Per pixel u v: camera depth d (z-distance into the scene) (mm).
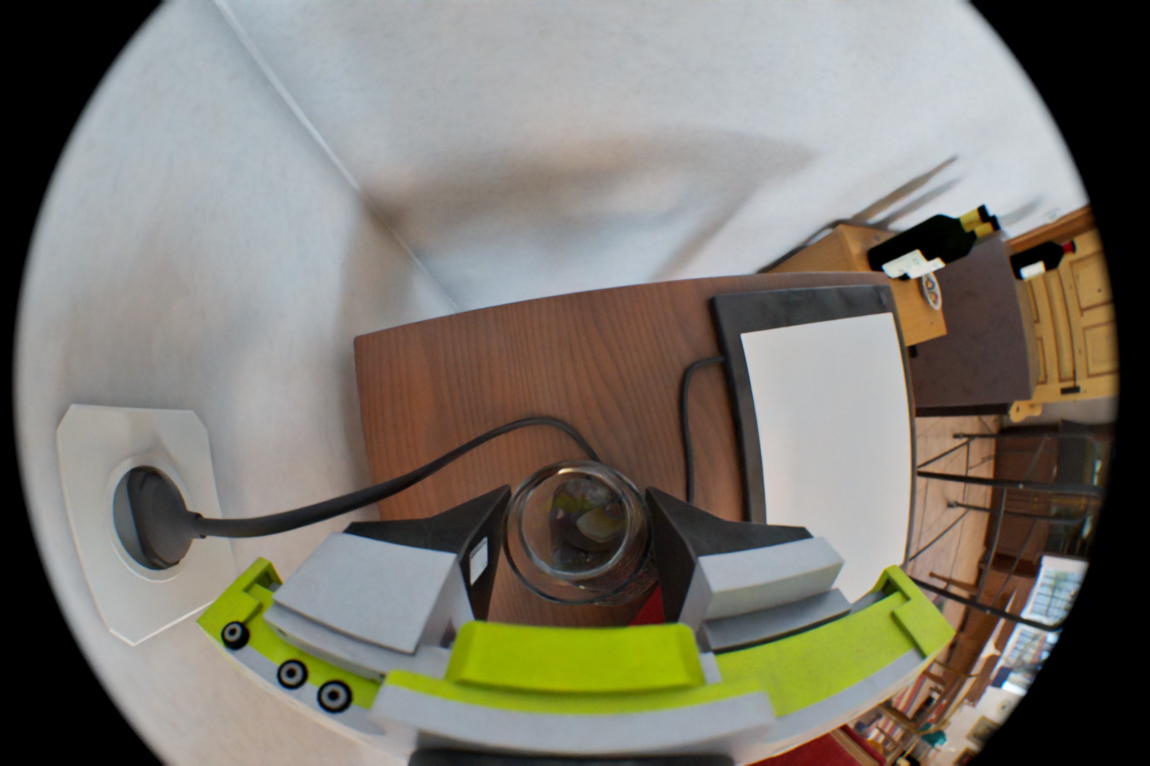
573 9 130
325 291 215
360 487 226
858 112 192
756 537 71
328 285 219
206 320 96
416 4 101
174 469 63
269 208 140
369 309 293
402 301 387
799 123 239
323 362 206
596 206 414
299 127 153
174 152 50
